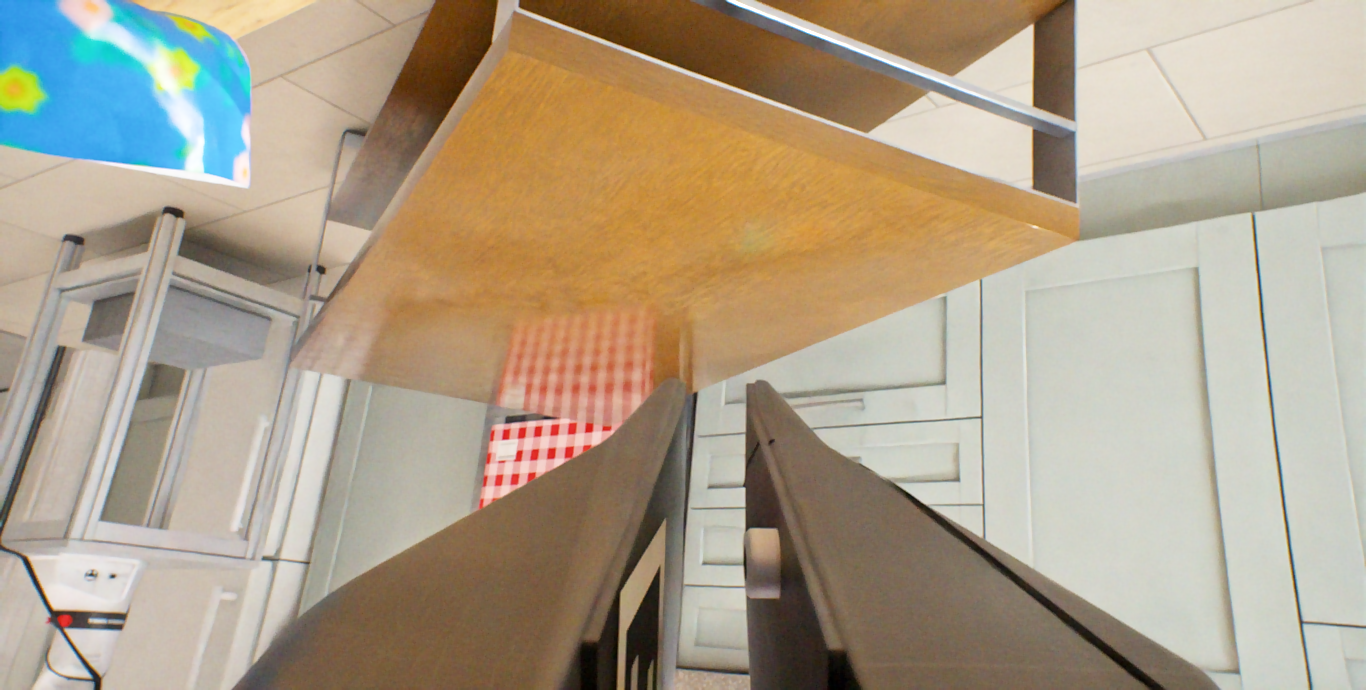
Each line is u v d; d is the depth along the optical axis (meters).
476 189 1.087
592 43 0.873
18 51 0.213
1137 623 1.560
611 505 0.089
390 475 2.725
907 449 1.853
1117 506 1.621
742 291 1.300
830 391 1.986
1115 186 1.839
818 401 1.986
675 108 0.895
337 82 1.809
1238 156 1.738
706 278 1.268
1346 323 1.526
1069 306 1.759
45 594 2.267
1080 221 1.856
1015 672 0.064
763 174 0.995
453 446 2.611
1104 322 1.717
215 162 0.237
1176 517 1.571
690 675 1.928
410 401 2.774
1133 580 1.579
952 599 0.073
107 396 2.272
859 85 1.360
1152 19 1.465
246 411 3.000
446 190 1.097
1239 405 1.561
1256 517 1.507
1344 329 1.525
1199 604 1.523
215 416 3.089
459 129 0.968
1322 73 1.562
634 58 0.889
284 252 2.615
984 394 1.790
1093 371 1.703
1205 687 0.063
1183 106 1.658
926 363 1.883
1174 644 1.526
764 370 2.096
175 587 2.917
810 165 0.970
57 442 3.573
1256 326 1.580
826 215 1.069
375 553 2.661
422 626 0.068
